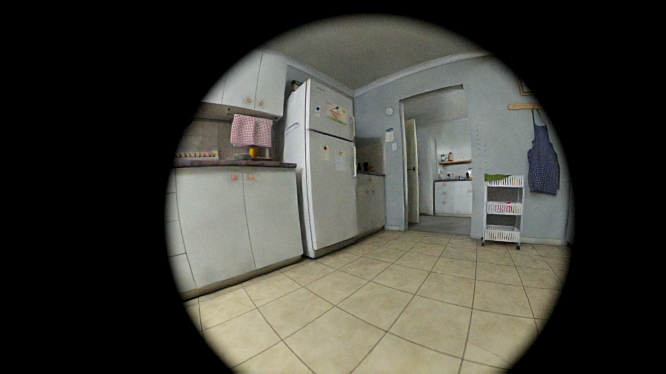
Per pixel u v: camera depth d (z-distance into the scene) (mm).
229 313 664
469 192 3279
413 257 1452
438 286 952
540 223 1363
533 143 1231
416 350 518
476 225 1830
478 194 1766
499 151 1532
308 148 1281
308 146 1278
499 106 1407
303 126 1288
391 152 2366
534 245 1371
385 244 1879
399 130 2227
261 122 1239
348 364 472
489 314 632
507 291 769
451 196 3532
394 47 1476
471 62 1430
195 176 706
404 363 466
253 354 457
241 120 1083
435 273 1122
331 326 669
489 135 1561
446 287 929
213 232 825
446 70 1645
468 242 1736
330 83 2135
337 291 966
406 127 2826
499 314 613
